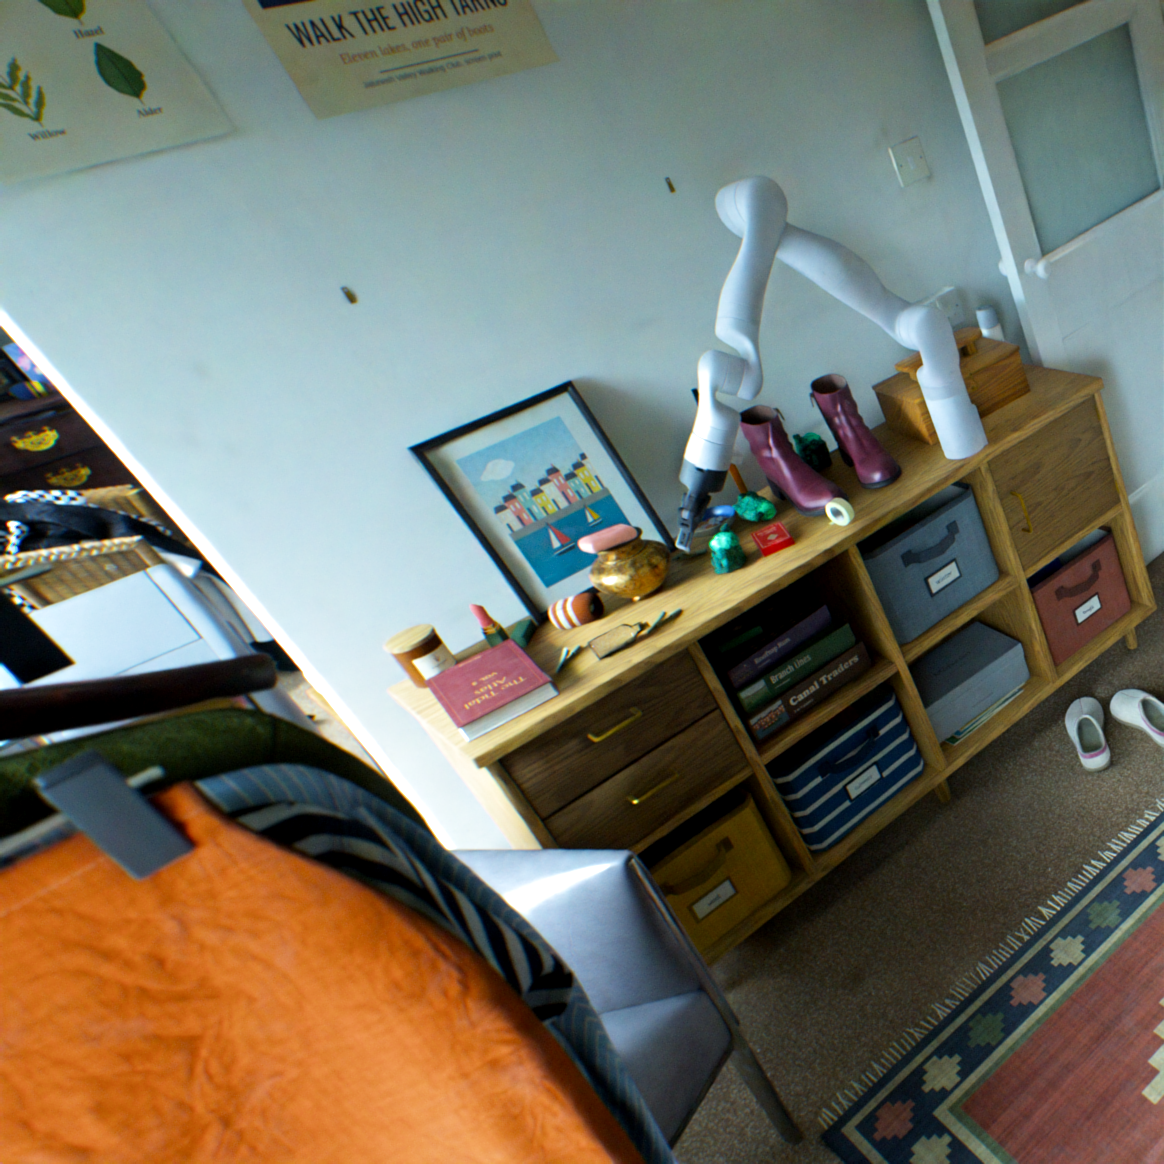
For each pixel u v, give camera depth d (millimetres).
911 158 2844
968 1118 2185
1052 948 2454
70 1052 563
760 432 2572
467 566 2408
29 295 1949
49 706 772
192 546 4773
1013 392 2855
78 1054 564
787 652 2518
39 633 804
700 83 2498
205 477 2121
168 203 2019
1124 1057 2208
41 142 1922
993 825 2808
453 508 2328
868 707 2875
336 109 2121
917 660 3183
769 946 2660
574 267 2411
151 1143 593
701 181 2539
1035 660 3010
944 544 2659
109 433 2037
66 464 4509
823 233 2748
